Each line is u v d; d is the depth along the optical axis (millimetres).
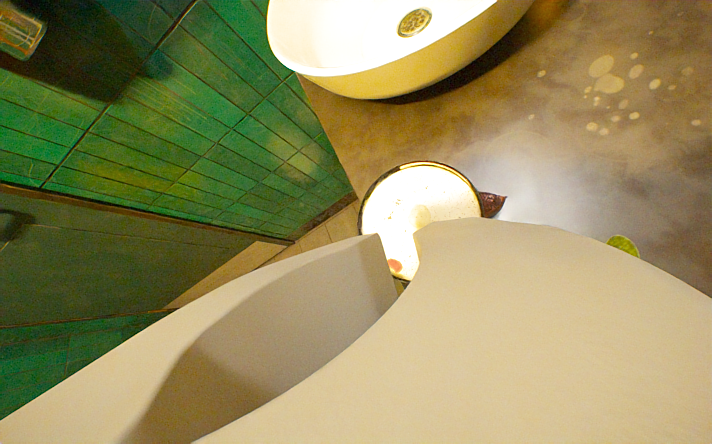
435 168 151
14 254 662
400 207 155
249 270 1398
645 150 209
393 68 216
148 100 497
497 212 239
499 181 256
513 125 265
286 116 661
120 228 742
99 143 527
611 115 227
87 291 934
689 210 188
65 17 364
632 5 243
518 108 267
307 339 52
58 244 694
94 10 370
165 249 914
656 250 191
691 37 215
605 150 222
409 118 329
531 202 238
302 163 843
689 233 185
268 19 320
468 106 294
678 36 220
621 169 213
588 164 225
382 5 387
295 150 778
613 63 237
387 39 362
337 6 392
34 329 1022
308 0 371
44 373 1065
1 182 508
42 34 317
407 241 147
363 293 68
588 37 254
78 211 635
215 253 1085
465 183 140
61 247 707
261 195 896
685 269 181
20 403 978
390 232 153
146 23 404
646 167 206
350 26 391
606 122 227
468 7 311
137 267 936
